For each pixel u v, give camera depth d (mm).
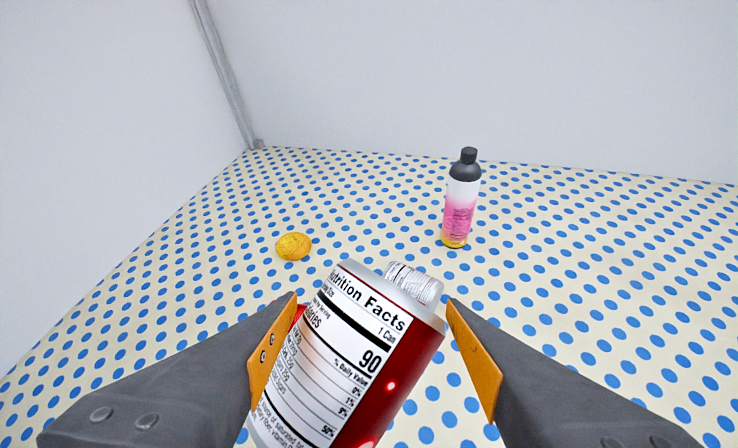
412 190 719
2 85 412
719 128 547
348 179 787
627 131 616
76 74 508
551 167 727
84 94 527
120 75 583
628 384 359
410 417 367
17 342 477
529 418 69
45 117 476
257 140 981
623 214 580
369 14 627
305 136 921
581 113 625
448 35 608
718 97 514
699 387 341
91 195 570
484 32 582
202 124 808
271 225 682
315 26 680
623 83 559
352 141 878
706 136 565
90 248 582
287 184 804
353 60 709
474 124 724
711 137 563
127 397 67
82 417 60
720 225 527
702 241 506
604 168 689
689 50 485
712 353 367
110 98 573
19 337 479
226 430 73
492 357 93
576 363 388
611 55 535
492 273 514
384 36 649
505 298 475
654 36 491
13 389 441
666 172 644
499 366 88
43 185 489
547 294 471
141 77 626
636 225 554
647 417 64
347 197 728
